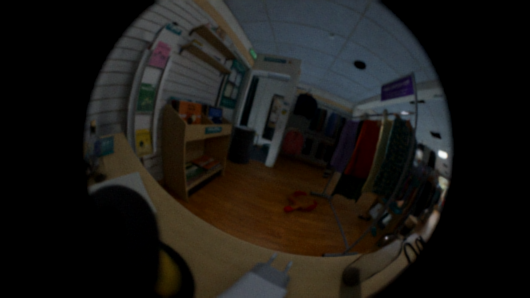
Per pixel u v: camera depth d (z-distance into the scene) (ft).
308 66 7.086
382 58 2.297
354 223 3.692
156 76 1.168
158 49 0.816
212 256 0.222
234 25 3.330
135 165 0.386
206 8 1.353
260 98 11.893
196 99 3.887
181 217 0.313
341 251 2.244
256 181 5.995
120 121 1.044
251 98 8.399
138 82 0.824
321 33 3.156
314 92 10.965
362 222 3.704
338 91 9.337
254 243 2.486
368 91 6.204
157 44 0.714
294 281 0.181
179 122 2.447
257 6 2.140
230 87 6.448
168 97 2.548
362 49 2.741
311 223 3.704
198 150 5.007
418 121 3.732
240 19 3.121
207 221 2.704
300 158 12.590
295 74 6.794
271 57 6.812
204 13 1.529
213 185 4.529
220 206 3.533
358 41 2.404
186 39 1.898
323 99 10.827
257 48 6.205
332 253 2.227
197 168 3.979
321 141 10.760
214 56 3.292
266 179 6.505
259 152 11.291
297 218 3.908
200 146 5.085
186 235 0.252
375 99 6.121
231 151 7.400
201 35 2.225
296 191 5.540
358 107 9.525
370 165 2.782
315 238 2.943
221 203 3.694
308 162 12.488
